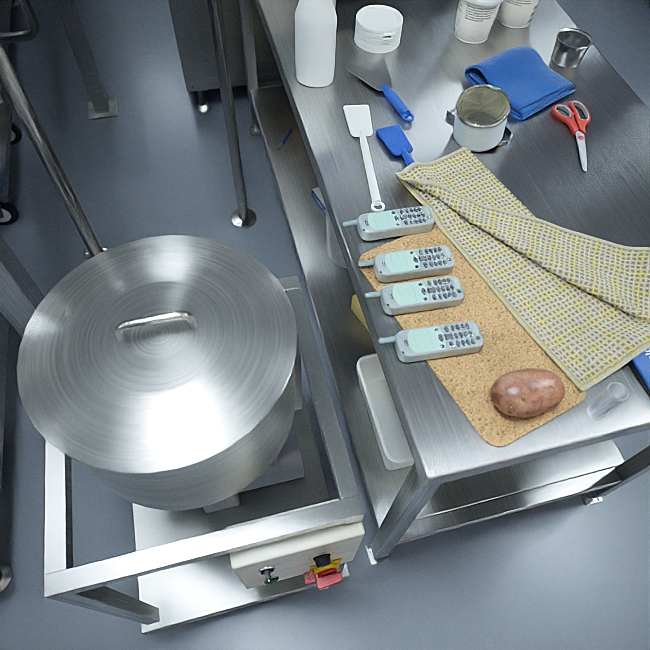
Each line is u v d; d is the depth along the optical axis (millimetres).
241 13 1972
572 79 1235
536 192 1042
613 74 1251
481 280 922
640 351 839
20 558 1480
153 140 2369
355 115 1127
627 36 2934
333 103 1160
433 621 1437
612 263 953
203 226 2123
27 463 1616
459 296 874
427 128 1128
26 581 1451
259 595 1310
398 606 1453
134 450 641
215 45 1539
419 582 1485
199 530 1383
